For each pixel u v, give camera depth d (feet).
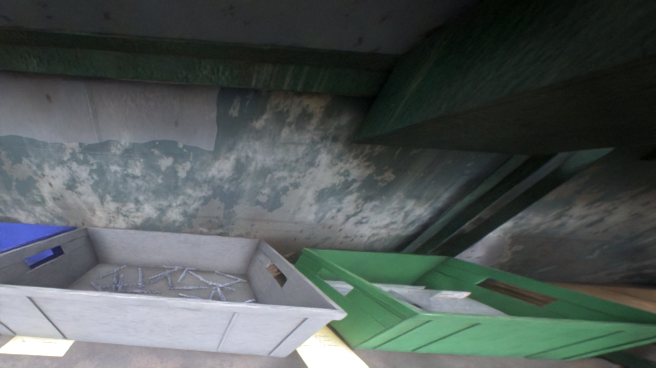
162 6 0.817
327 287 1.248
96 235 1.590
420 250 2.008
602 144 0.993
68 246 1.350
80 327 0.837
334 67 1.114
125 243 1.632
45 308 0.736
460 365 0.992
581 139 0.943
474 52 0.713
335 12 0.795
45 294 0.646
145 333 0.838
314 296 0.759
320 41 0.950
